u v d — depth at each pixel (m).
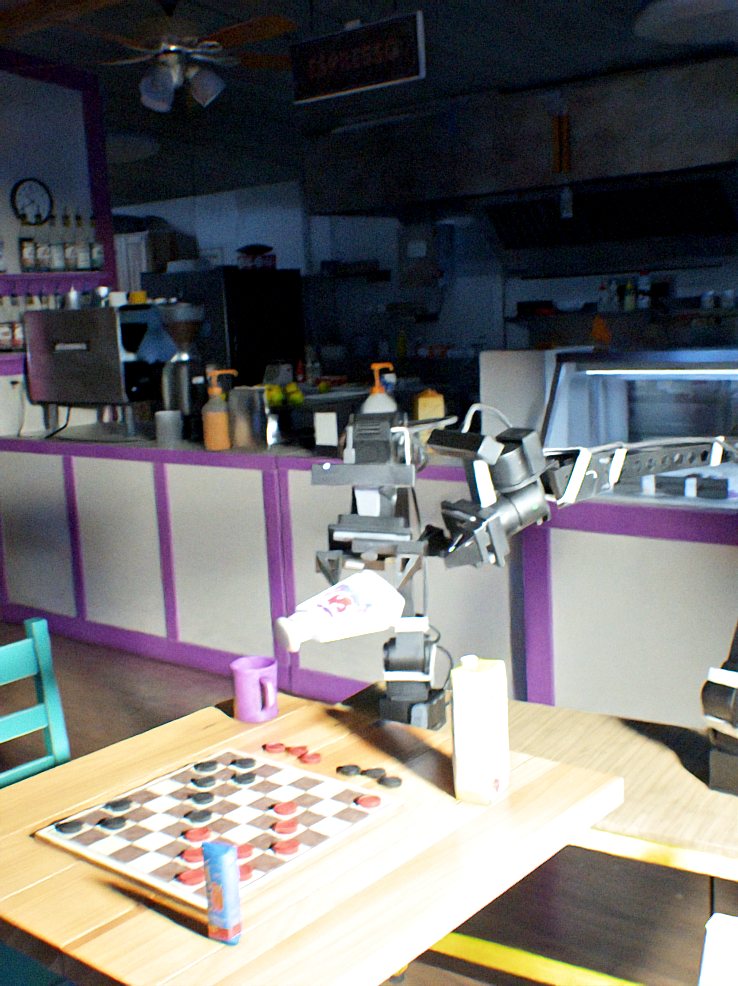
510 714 2.175
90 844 1.526
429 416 4.113
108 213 6.007
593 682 3.390
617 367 3.484
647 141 5.750
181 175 8.617
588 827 1.606
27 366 5.692
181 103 6.489
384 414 1.537
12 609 5.603
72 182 5.849
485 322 7.837
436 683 3.933
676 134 5.649
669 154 5.687
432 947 2.411
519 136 6.214
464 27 5.078
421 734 1.887
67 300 5.495
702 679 3.162
